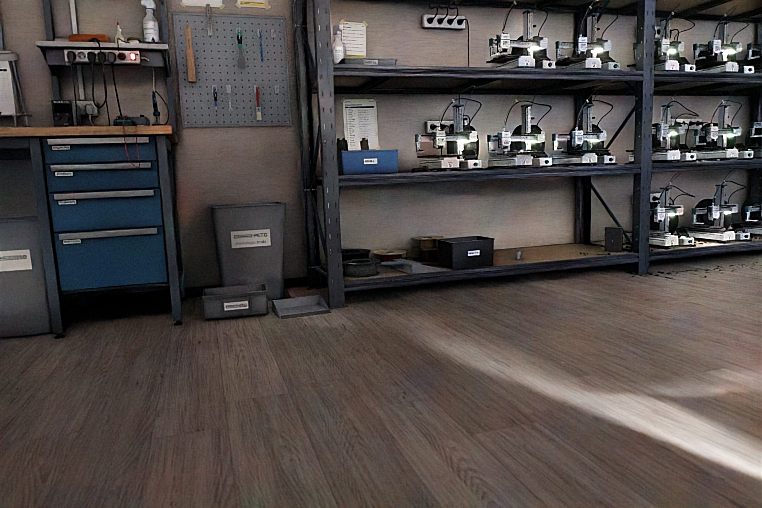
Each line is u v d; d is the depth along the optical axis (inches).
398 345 86.09
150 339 94.59
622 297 111.35
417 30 136.38
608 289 118.98
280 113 128.48
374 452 53.31
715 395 63.13
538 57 123.48
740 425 55.74
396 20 134.51
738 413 58.40
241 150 127.42
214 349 87.65
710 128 142.80
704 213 148.35
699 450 51.25
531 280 131.65
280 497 46.40
